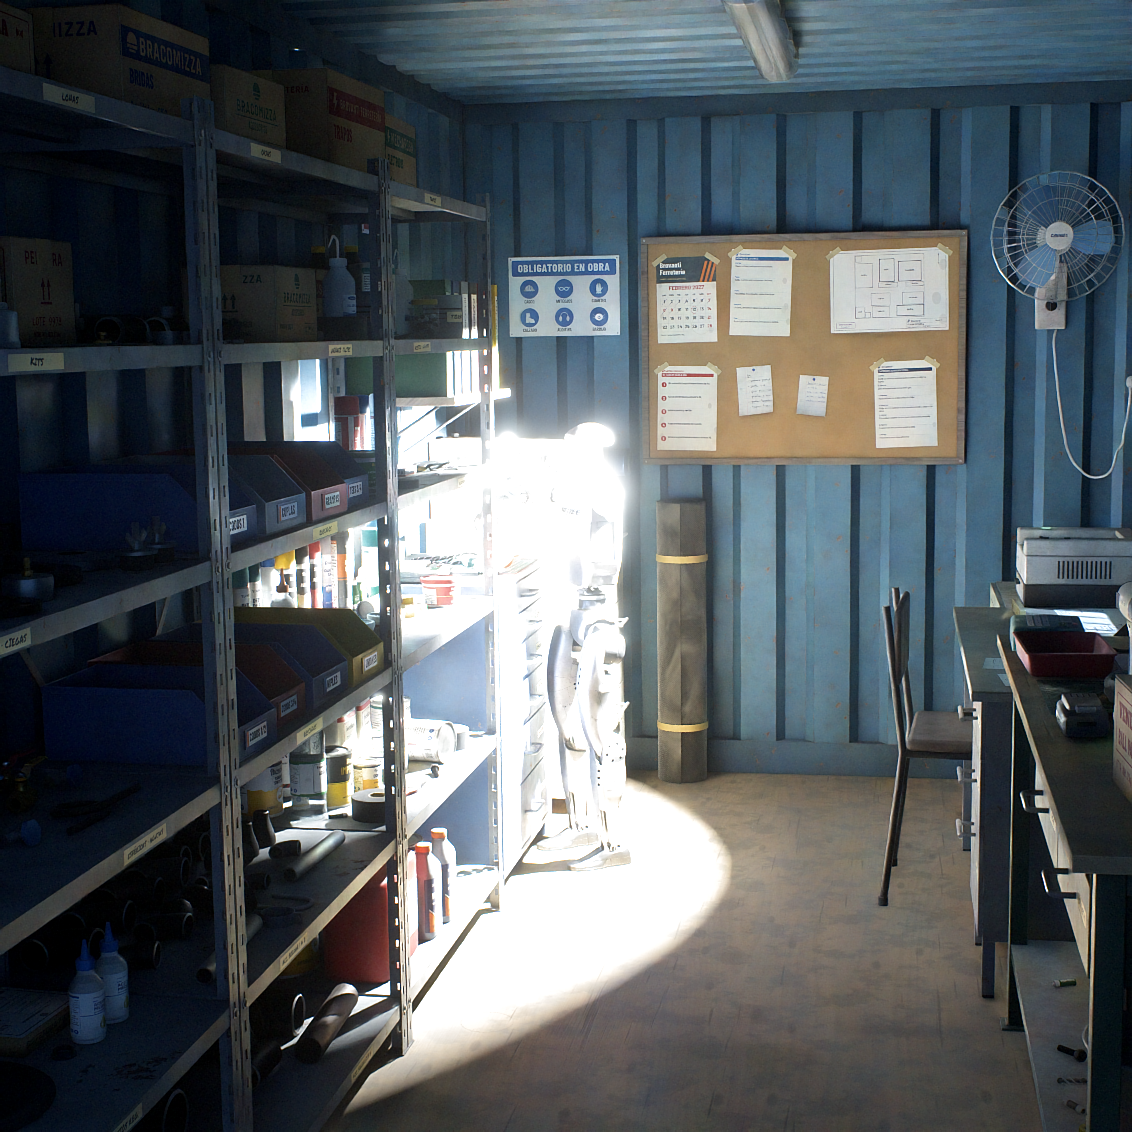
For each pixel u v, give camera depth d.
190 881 3.618
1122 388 6.084
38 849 2.514
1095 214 5.758
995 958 4.538
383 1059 3.960
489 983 4.415
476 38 5.014
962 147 6.098
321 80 3.824
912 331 6.158
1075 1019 3.611
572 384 6.448
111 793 2.819
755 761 6.470
